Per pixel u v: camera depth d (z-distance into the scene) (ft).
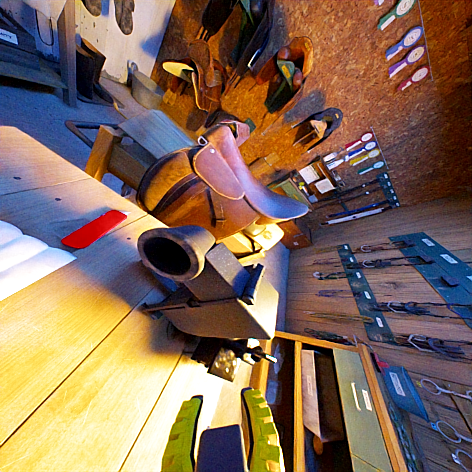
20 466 0.476
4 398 0.505
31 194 0.774
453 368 2.907
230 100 5.640
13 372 0.536
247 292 0.586
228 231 1.644
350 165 6.174
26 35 2.539
